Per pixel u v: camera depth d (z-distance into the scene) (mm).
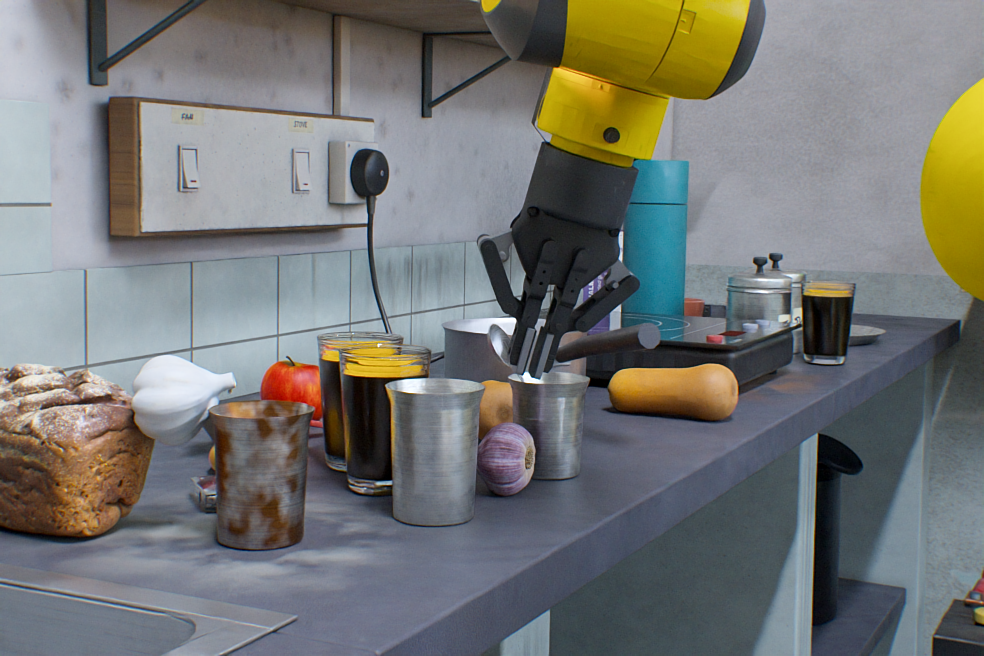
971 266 540
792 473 1682
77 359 1277
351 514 992
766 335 1619
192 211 1354
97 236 1308
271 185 1468
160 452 1198
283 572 848
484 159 2014
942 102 2513
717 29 872
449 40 1899
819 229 2626
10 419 907
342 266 1667
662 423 1384
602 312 1036
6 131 1188
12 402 920
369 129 1636
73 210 1278
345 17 1641
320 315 1630
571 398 1110
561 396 1105
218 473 901
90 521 907
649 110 977
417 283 1833
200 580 829
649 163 1903
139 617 775
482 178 2012
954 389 2540
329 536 932
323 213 1559
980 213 526
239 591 809
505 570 860
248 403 943
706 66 883
